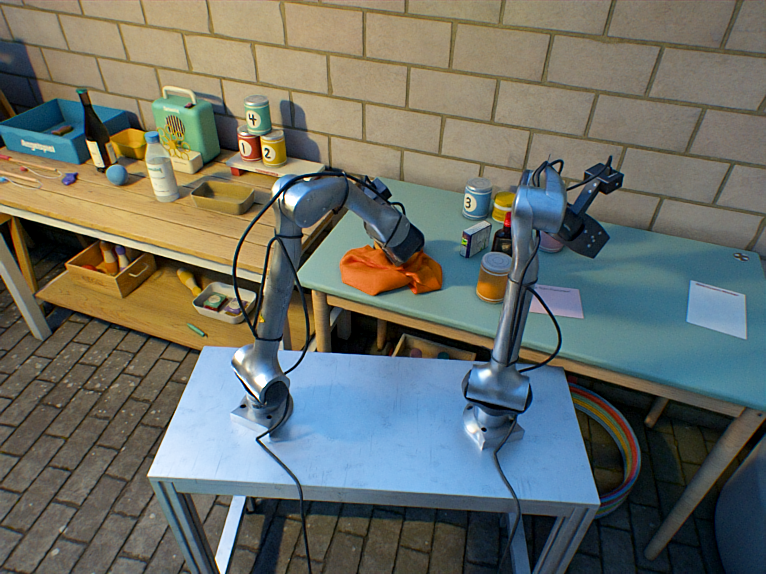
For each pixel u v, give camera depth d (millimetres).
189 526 1072
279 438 1025
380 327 2055
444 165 1645
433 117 1567
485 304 1260
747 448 1822
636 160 1437
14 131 1778
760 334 1205
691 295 1301
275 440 1021
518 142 1521
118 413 1866
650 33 1260
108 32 1797
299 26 1549
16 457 1728
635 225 1544
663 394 1170
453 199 1629
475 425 1035
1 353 2067
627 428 1754
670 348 1164
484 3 1345
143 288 2073
